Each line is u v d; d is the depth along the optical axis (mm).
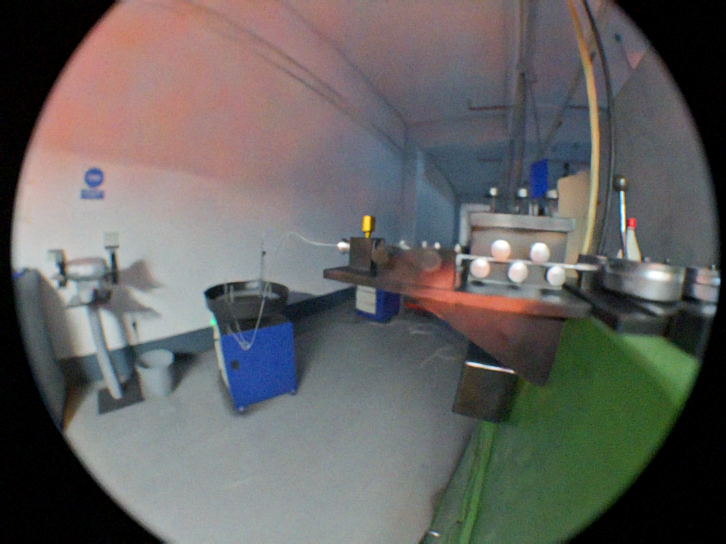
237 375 1170
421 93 4064
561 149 5131
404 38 2543
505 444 248
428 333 2707
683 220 130
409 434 1120
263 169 2289
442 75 3356
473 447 451
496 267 233
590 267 165
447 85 3642
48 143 498
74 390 644
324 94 2889
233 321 1322
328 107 3058
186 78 1313
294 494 664
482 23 1946
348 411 1329
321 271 3343
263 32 1754
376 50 2875
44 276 590
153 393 1016
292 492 673
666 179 159
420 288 213
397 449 1002
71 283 783
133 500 306
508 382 351
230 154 1910
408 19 2143
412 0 1793
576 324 151
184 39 1138
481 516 176
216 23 1318
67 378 636
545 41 1851
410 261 220
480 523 162
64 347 673
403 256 223
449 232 12998
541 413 169
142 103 1062
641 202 235
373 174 4455
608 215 297
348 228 3864
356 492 714
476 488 257
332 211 3445
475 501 229
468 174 9679
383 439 1083
